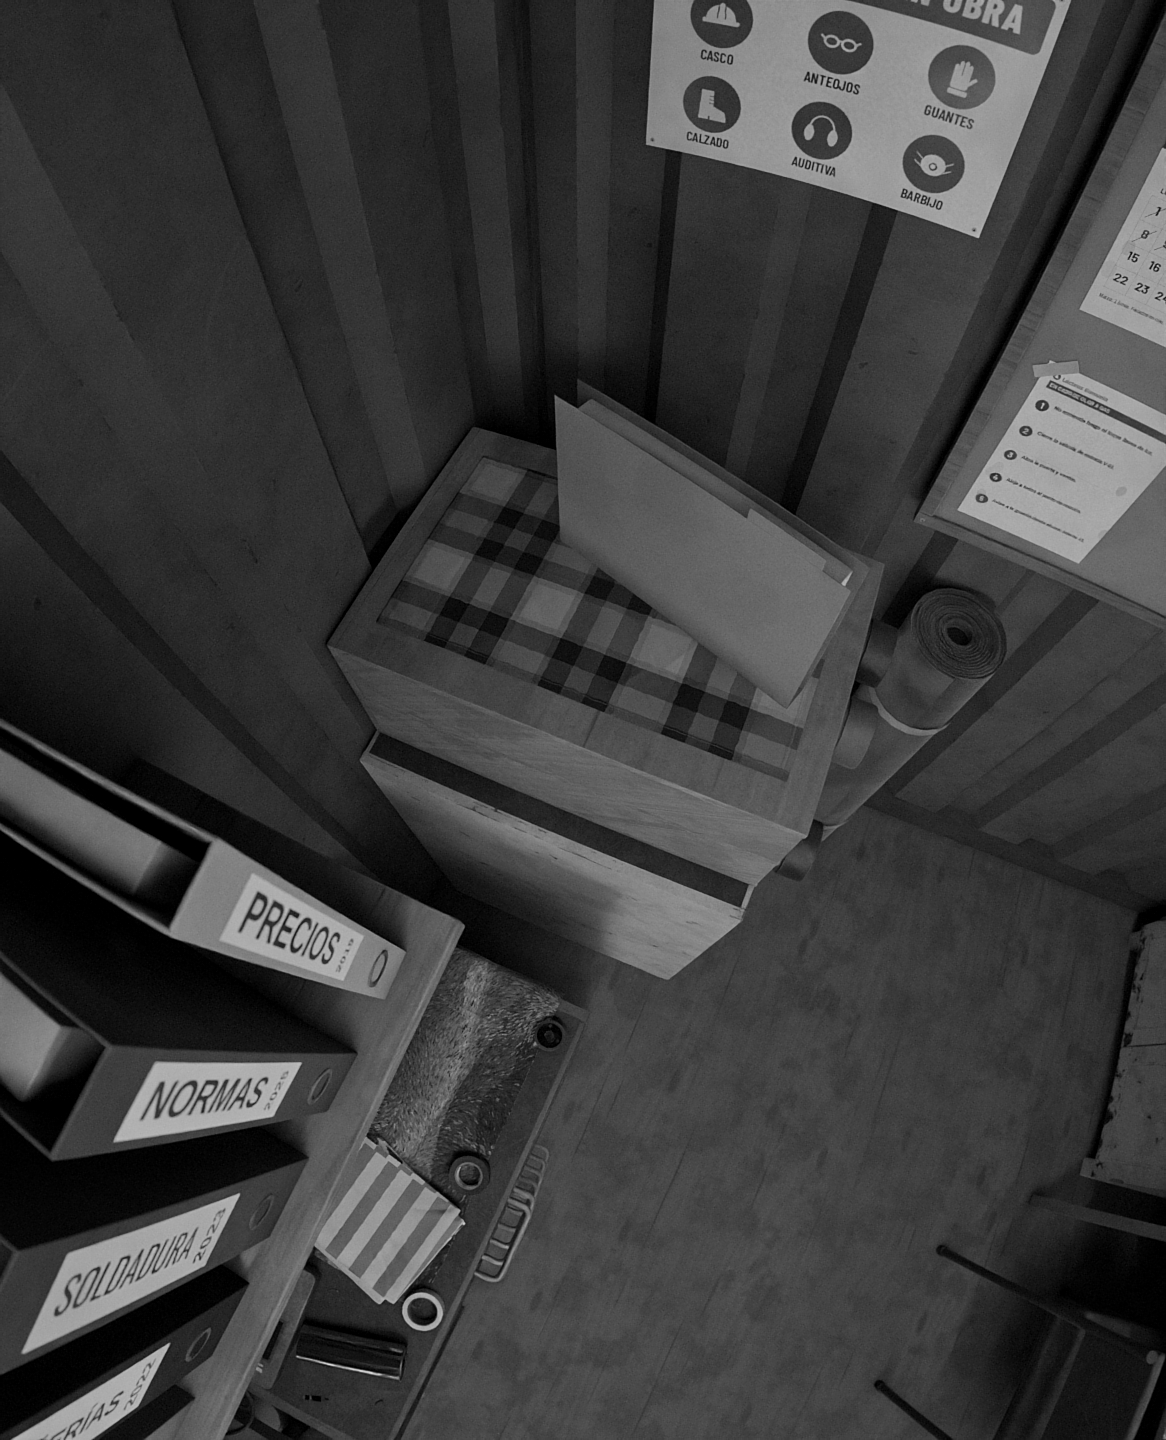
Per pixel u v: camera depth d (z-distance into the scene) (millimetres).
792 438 1138
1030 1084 1726
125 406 488
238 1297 423
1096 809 1638
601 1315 1517
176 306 469
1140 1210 1552
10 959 236
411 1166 918
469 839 1238
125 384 473
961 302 784
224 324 522
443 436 957
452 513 942
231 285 509
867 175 697
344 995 532
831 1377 1430
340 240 629
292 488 699
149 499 568
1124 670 1217
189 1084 285
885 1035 1802
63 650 495
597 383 1192
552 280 1009
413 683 853
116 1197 270
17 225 342
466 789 1058
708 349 1014
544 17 666
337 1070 481
